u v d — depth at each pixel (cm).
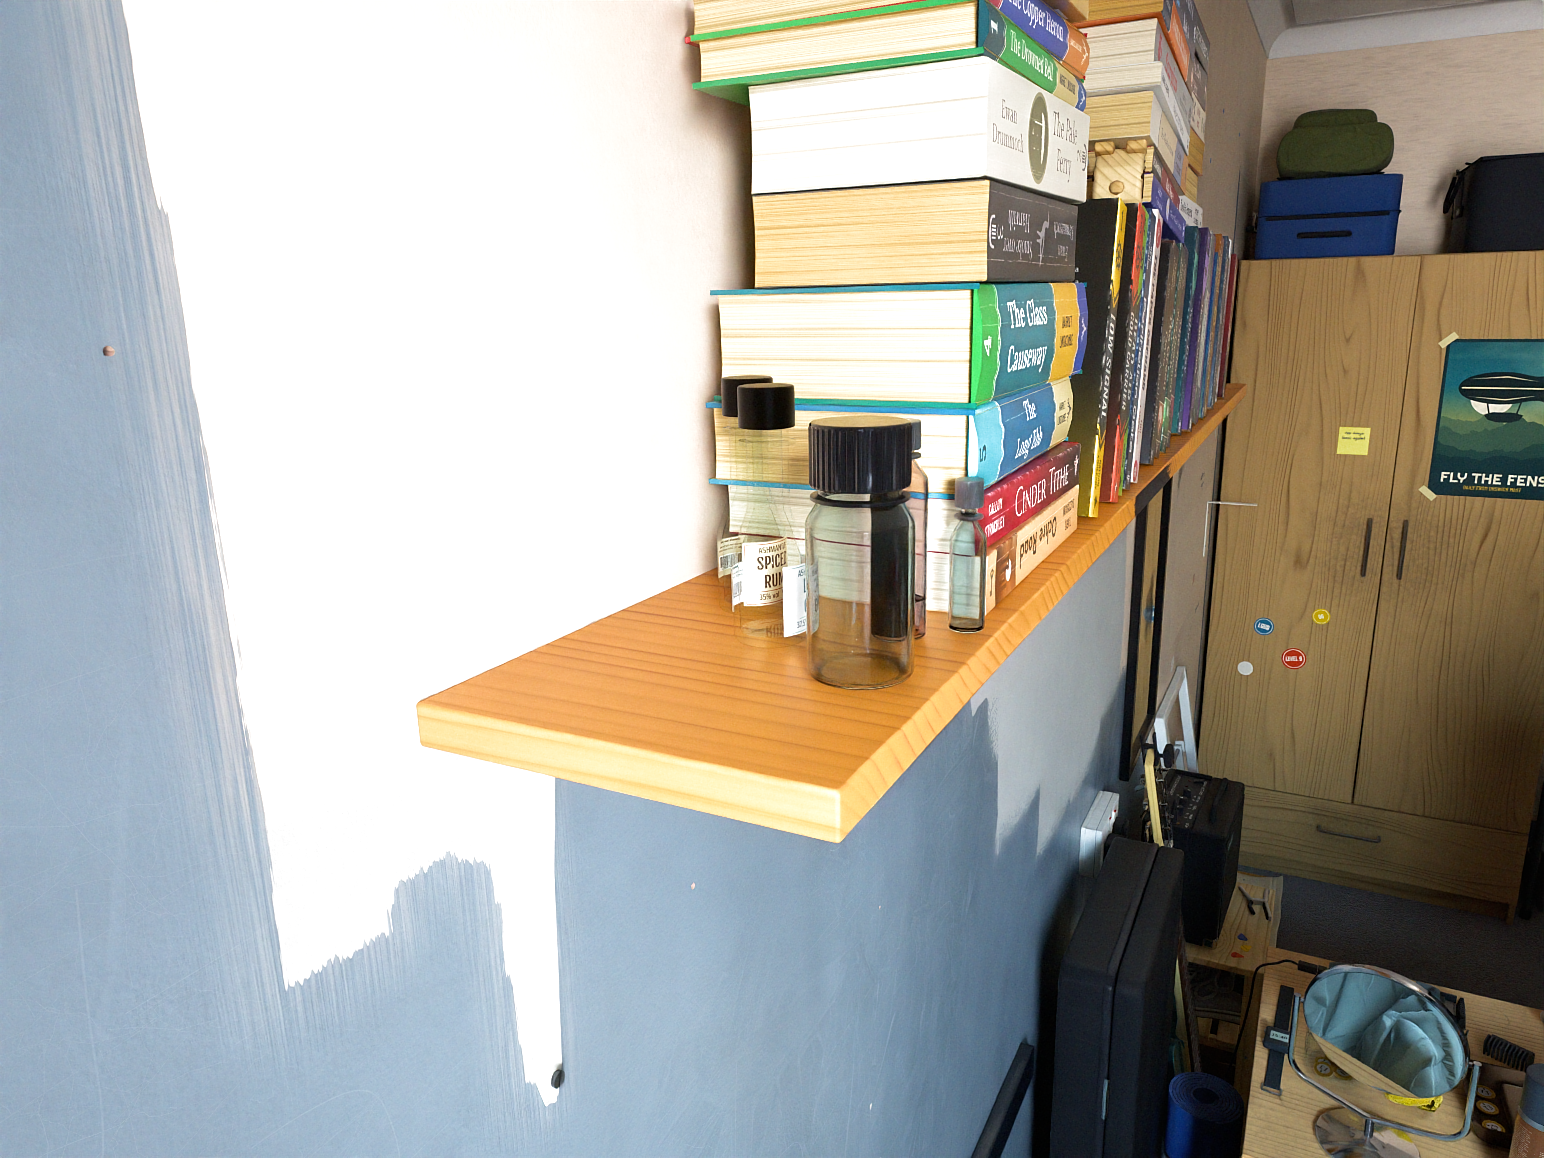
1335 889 330.8
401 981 40.8
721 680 41.4
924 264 45.7
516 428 43.6
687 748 35.3
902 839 92.3
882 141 45.1
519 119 42.0
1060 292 57.2
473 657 42.6
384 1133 40.8
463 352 40.5
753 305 50.4
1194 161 107.0
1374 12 312.7
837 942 81.0
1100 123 78.0
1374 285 287.6
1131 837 227.4
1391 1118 129.9
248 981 34.7
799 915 74.1
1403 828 316.0
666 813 57.0
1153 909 145.3
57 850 28.9
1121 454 73.1
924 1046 104.4
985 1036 126.7
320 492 35.4
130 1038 31.3
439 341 39.4
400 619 39.0
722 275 56.7
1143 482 81.2
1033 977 148.8
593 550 49.0
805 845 73.9
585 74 45.3
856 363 48.7
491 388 42.1
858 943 85.1
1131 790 220.2
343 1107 38.9
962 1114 120.5
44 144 27.0
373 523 37.5
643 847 55.3
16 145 26.4
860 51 44.4
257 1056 35.3
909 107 44.3
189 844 32.4
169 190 29.9
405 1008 41.2
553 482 46.0
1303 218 293.5
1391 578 302.1
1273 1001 151.6
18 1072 28.6
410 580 39.3
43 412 27.5
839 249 47.2
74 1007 29.8
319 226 34.4
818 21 44.6
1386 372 291.0
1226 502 302.0
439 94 38.3
